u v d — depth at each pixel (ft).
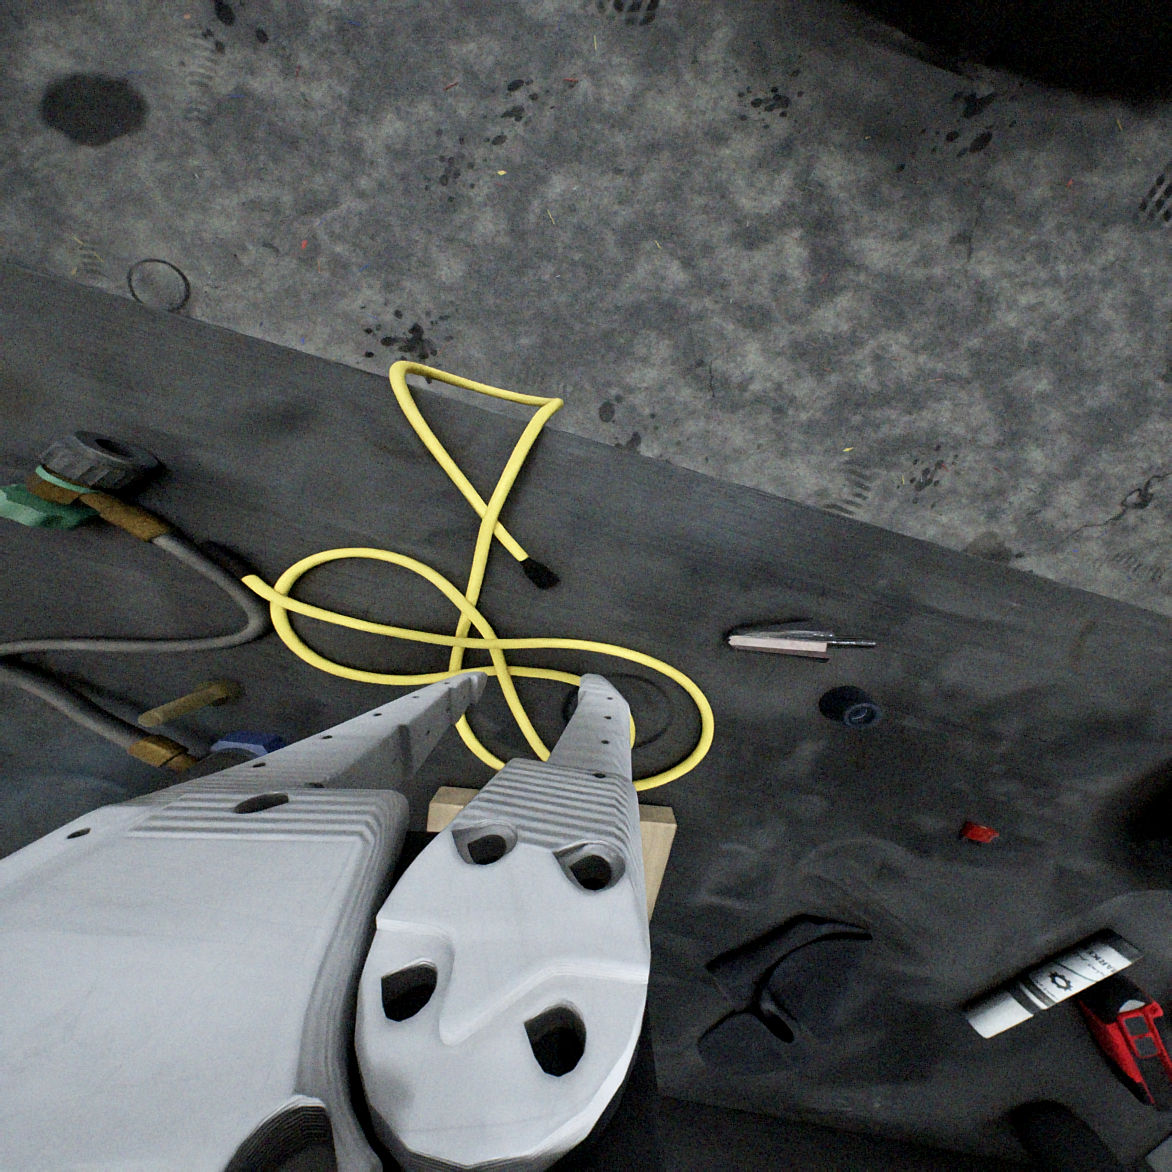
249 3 2.641
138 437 0.576
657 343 3.140
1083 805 0.733
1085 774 0.716
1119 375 3.191
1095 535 3.512
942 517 3.475
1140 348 3.143
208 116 2.790
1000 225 2.941
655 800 0.731
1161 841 0.753
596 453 0.580
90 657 0.662
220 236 2.967
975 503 3.445
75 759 0.712
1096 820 0.741
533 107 2.774
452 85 2.740
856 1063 0.911
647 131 2.807
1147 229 2.946
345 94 2.758
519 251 2.988
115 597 0.636
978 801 0.731
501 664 0.620
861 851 0.760
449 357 3.167
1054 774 0.716
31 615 0.644
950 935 0.813
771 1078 0.925
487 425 0.571
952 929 0.809
